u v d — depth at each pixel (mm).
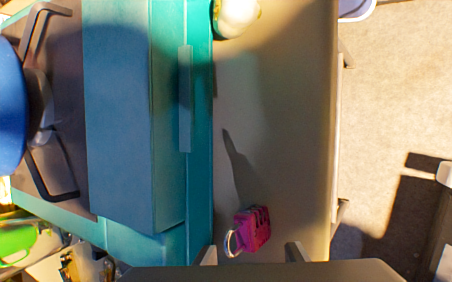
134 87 185
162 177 192
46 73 284
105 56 202
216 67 252
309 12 201
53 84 277
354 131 835
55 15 265
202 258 132
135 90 185
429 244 645
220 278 84
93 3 206
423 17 712
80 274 435
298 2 204
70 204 276
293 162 217
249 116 236
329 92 201
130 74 187
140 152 187
